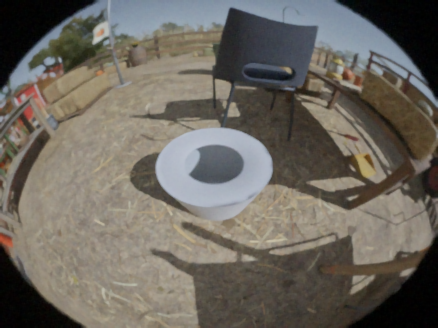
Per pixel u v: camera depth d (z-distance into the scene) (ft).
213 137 1.548
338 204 2.032
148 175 2.493
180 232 1.897
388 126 0.997
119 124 3.558
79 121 4.111
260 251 1.695
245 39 1.123
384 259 0.962
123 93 5.259
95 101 5.123
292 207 2.085
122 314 0.730
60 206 1.971
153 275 1.436
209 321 0.893
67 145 3.216
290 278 1.356
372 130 3.621
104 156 2.814
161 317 0.877
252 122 3.366
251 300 1.172
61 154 2.978
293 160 2.653
